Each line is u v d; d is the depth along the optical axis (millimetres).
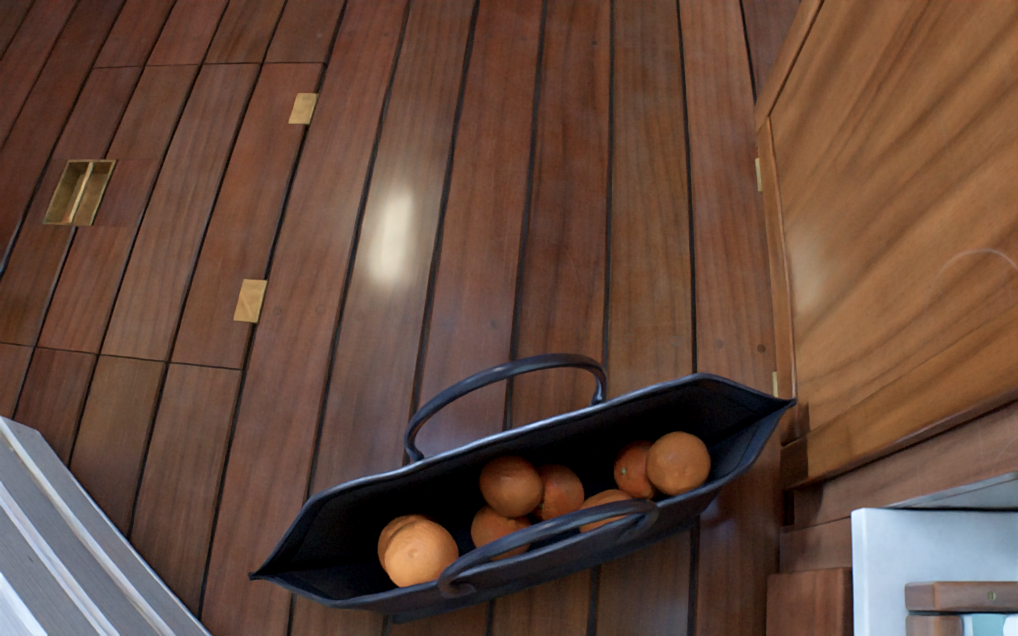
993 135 327
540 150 897
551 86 941
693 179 878
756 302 806
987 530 441
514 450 645
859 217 498
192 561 696
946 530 442
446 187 884
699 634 661
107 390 775
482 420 756
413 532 556
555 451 735
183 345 797
